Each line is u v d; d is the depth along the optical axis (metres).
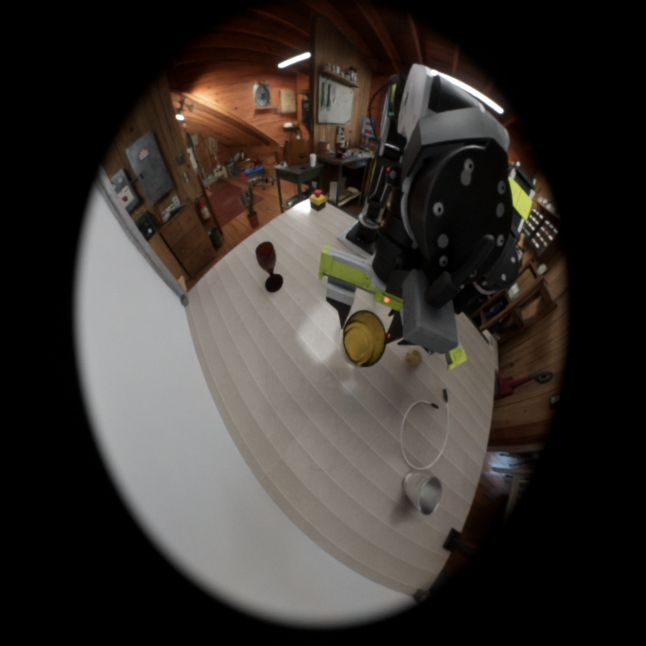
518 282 0.680
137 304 0.154
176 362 0.226
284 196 2.673
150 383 0.124
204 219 1.576
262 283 0.468
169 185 0.904
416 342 0.069
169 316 0.278
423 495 0.178
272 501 0.203
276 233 0.594
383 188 0.336
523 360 0.448
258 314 0.416
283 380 0.339
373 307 0.444
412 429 0.285
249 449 0.257
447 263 0.056
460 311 0.161
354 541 0.164
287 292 0.455
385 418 0.302
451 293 0.052
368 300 0.455
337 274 0.170
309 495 0.221
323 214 0.677
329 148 1.620
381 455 0.262
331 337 0.395
